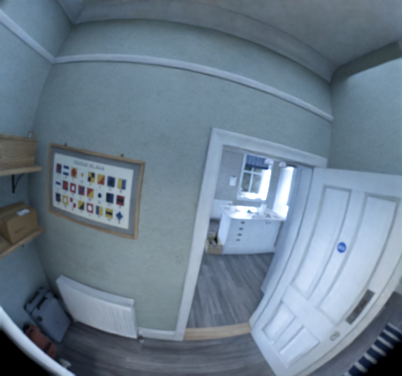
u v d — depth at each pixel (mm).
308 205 1062
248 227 3029
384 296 250
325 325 451
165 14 815
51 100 717
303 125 1051
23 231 462
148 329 878
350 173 744
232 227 2965
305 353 395
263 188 5509
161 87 866
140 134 856
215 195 4989
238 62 945
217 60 919
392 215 400
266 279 1907
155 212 885
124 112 833
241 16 825
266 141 968
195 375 473
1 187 404
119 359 456
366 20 359
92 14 691
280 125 1011
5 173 352
